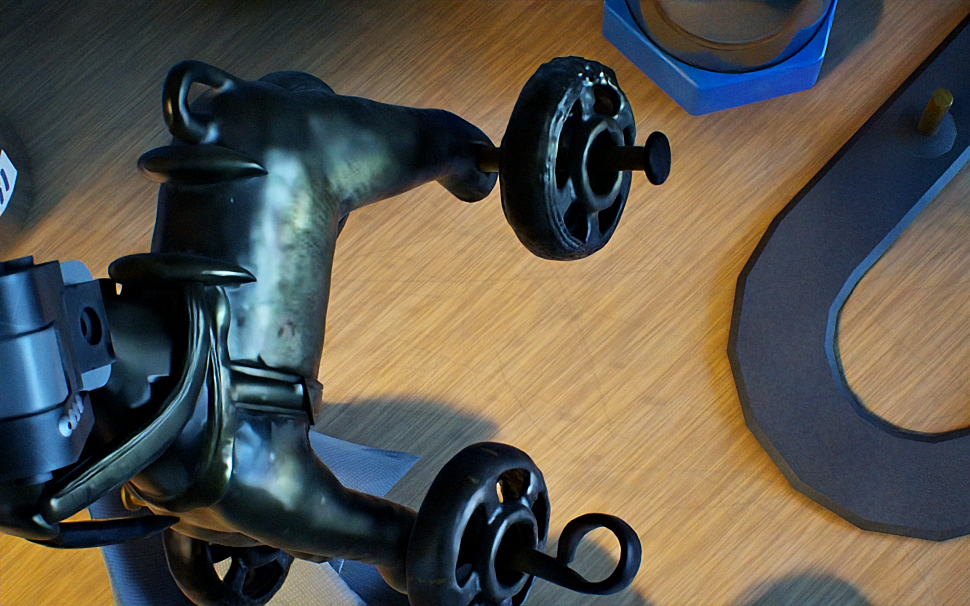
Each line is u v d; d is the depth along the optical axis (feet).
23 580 2.228
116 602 2.085
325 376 2.289
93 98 2.389
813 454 2.238
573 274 2.318
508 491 1.453
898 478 2.228
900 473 2.230
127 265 1.243
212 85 1.297
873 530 2.220
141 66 2.399
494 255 2.325
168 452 1.230
